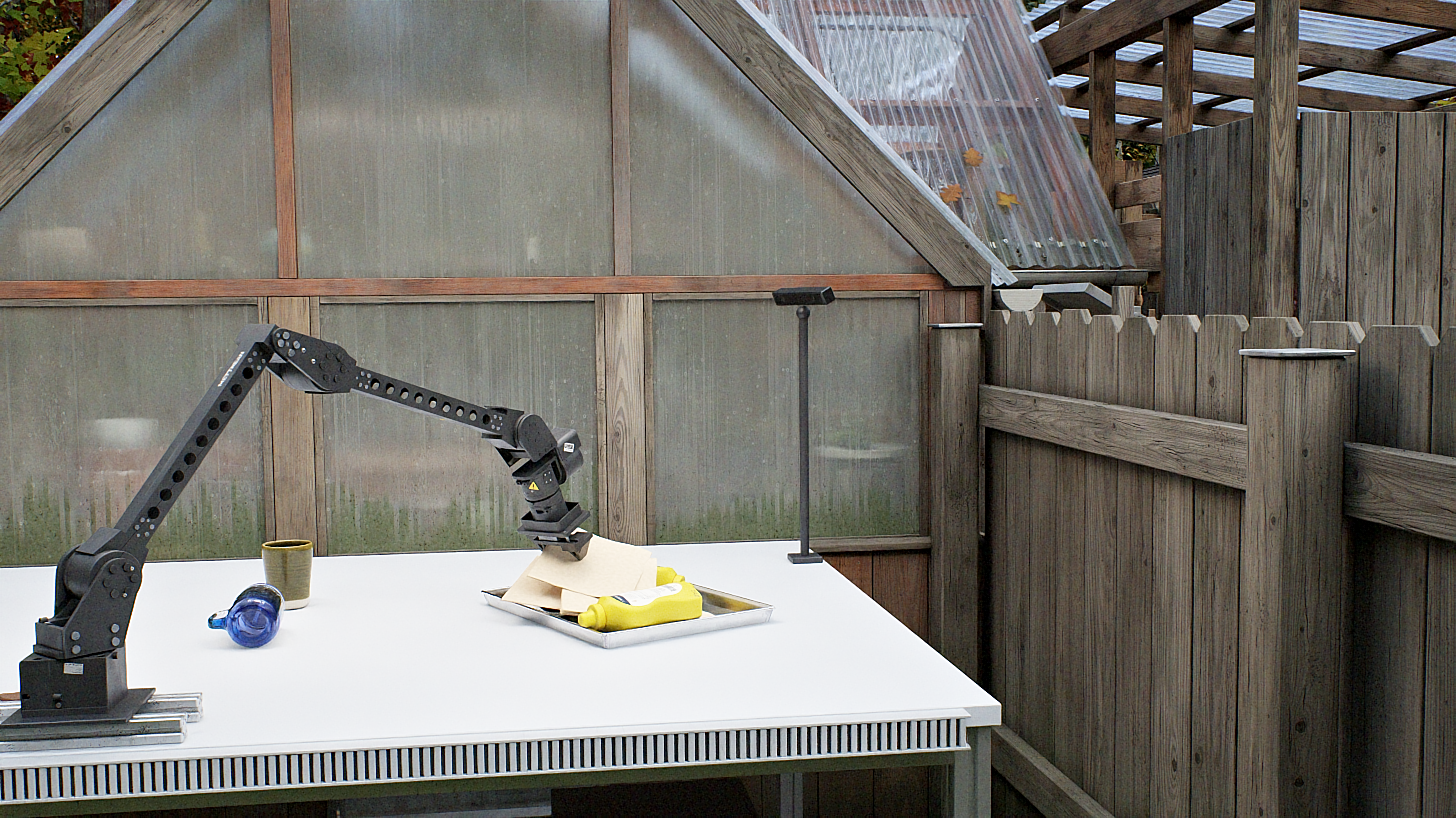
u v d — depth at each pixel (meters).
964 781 1.809
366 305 3.142
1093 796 2.731
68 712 1.662
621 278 3.206
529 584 2.312
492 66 3.145
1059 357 2.858
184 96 3.058
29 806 1.648
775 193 3.255
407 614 2.369
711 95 3.218
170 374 3.094
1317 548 1.805
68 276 3.050
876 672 1.959
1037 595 3.007
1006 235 4.640
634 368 3.225
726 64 3.218
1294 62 3.952
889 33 5.348
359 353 3.147
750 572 2.711
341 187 3.117
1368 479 1.757
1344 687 1.890
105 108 3.037
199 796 1.675
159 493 1.759
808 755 1.737
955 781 1.807
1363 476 1.767
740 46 3.189
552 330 3.204
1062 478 2.856
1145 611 2.489
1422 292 4.036
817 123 3.225
